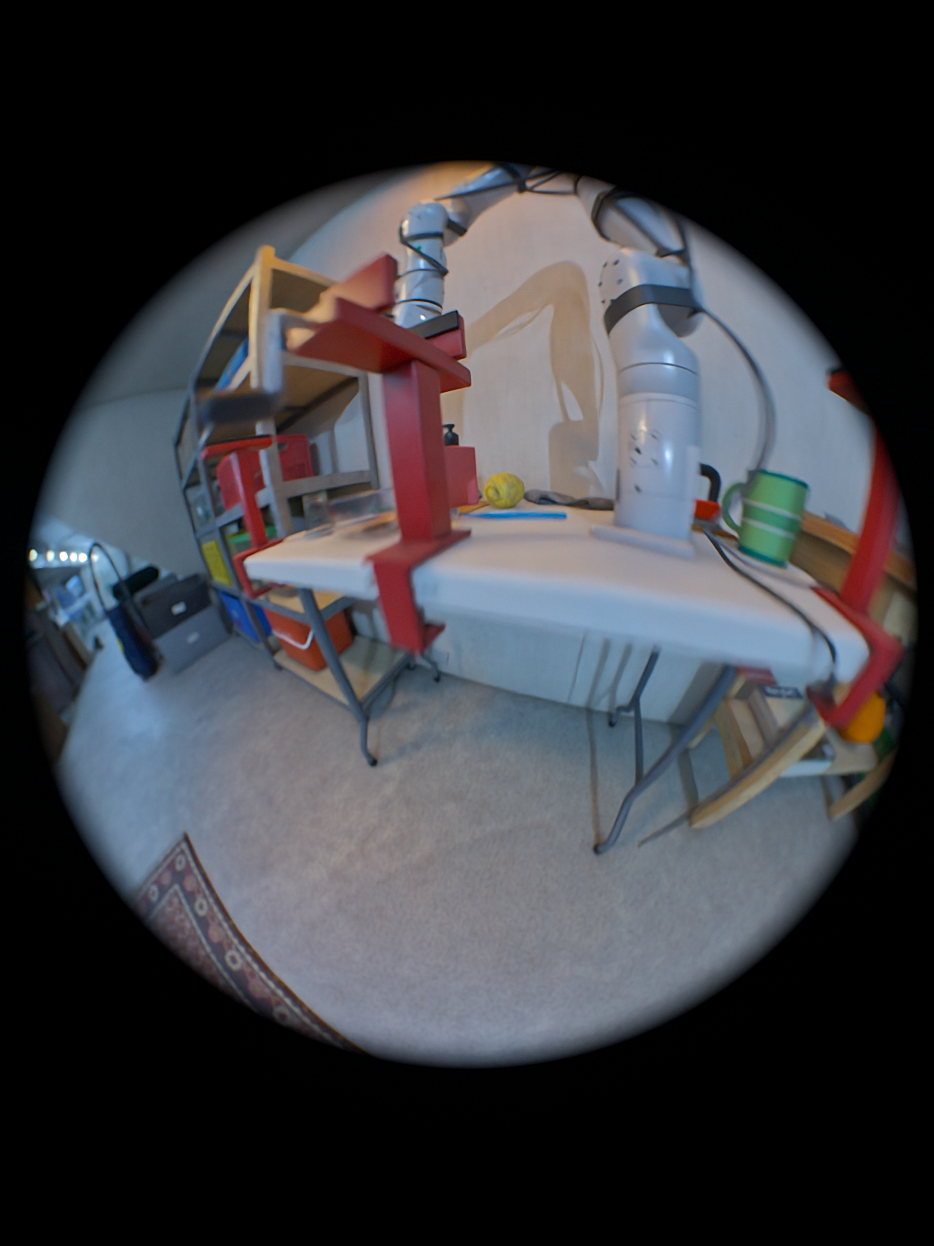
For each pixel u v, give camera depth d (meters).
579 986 0.160
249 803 0.560
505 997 0.165
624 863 0.415
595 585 0.147
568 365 0.418
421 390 0.157
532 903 0.377
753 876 0.207
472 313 0.407
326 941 0.255
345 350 0.106
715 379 0.271
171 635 1.104
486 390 0.530
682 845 0.397
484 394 0.538
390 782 0.710
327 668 1.084
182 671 1.179
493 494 0.427
